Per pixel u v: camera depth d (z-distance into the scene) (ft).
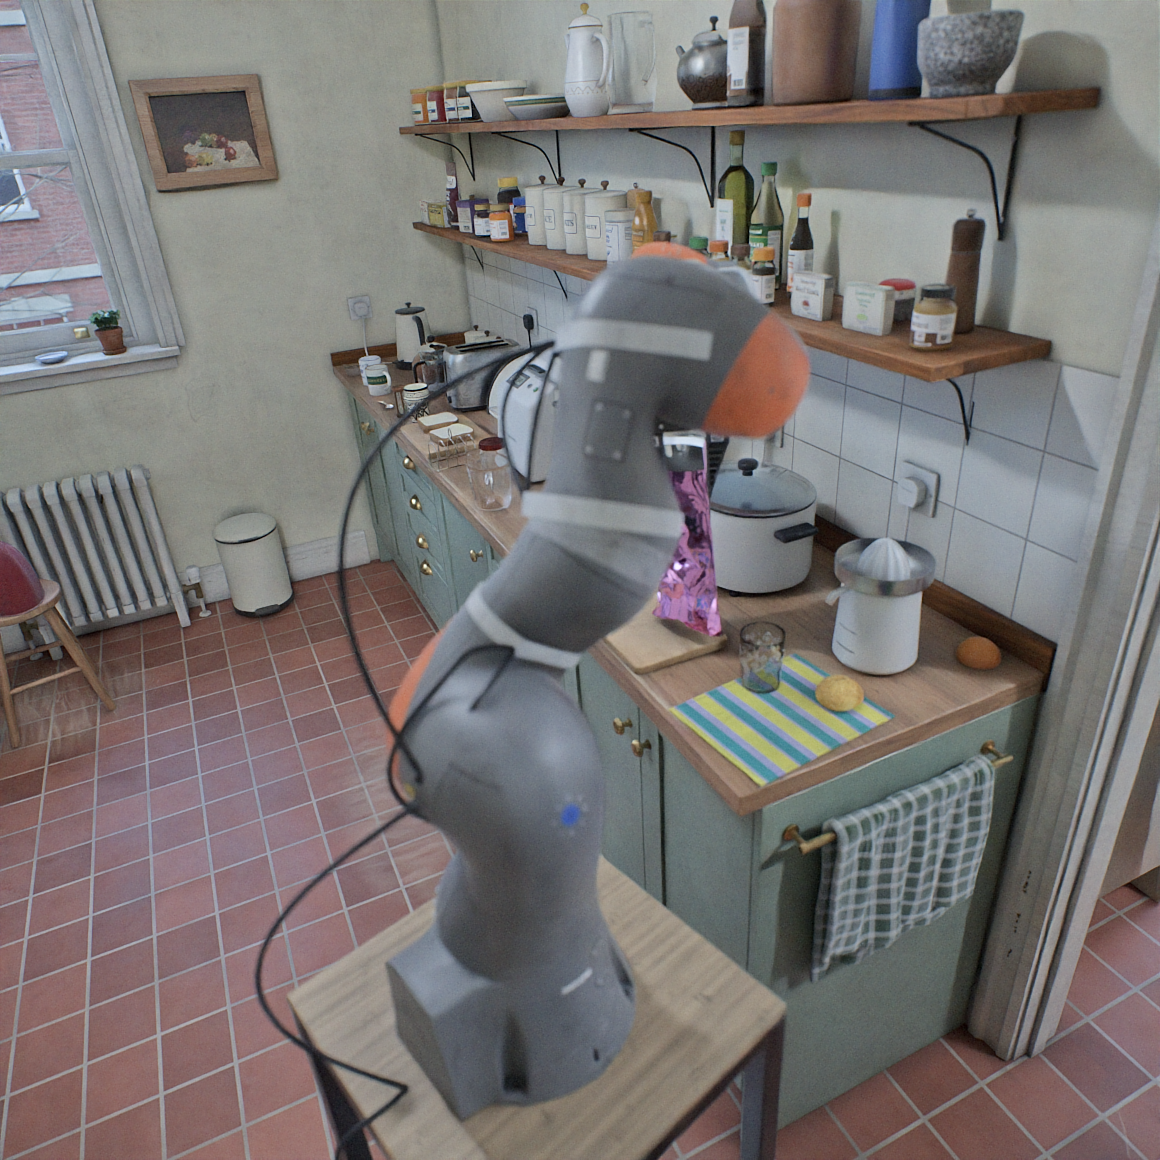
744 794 4.051
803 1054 5.306
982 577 5.018
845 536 5.960
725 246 5.573
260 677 10.598
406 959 2.875
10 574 9.172
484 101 8.461
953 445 4.966
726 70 5.285
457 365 9.303
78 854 8.152
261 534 11.496
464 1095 2.858
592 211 7.220
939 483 5.135
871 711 4.506
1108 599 4.285
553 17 7.996
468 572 8.404
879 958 5.221
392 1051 3.117
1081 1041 5.961
